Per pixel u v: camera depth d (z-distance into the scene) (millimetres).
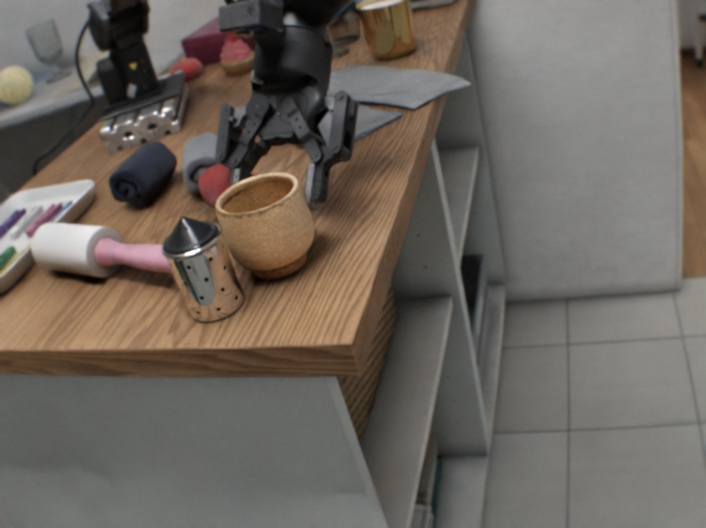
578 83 1592
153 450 701
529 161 1734
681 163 1636
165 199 841
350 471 646
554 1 1497
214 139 834
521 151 1724
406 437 970
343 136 614
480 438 1414
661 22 1463
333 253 641
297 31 631
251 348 552
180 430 669
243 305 603
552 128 1671
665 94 1554
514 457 1512
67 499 814
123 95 1103
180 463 702
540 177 1752
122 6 999
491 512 1402
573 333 1807
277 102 649
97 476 761
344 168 793
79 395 678
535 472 1461
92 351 601
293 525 722
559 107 1637
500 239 1880
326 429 619
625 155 1665
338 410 603
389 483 907
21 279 754
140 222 802
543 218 1815
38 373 641
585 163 1702
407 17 1075
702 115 2694
